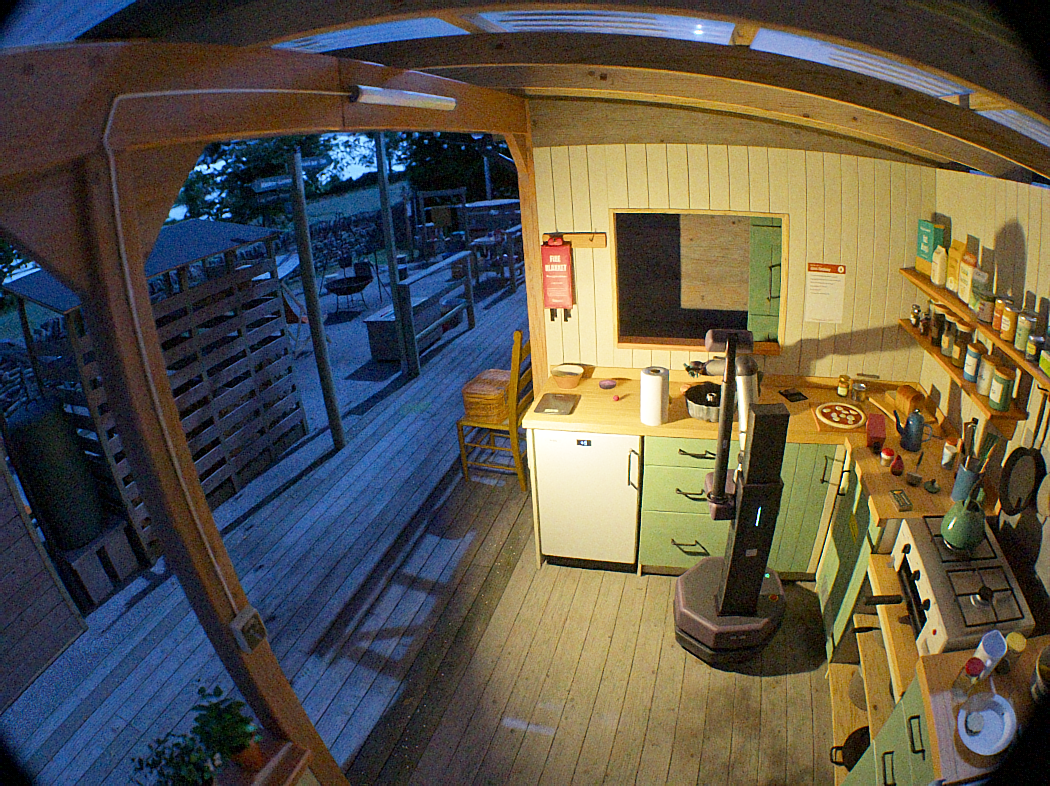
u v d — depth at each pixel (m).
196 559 0.836
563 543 2.856
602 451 2.584
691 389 2.566
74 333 2.448
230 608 0.908
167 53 0.681
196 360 3.463
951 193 1.873
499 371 3.884
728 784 1.593
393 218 15.944
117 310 0.673
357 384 5.740
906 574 1.476
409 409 5.061
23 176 0.490
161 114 0.708
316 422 4.952
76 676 2.029
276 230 4.104
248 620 0.917
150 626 2.505
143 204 0.724
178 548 0.821
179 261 3.181
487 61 1.350
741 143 2.335
